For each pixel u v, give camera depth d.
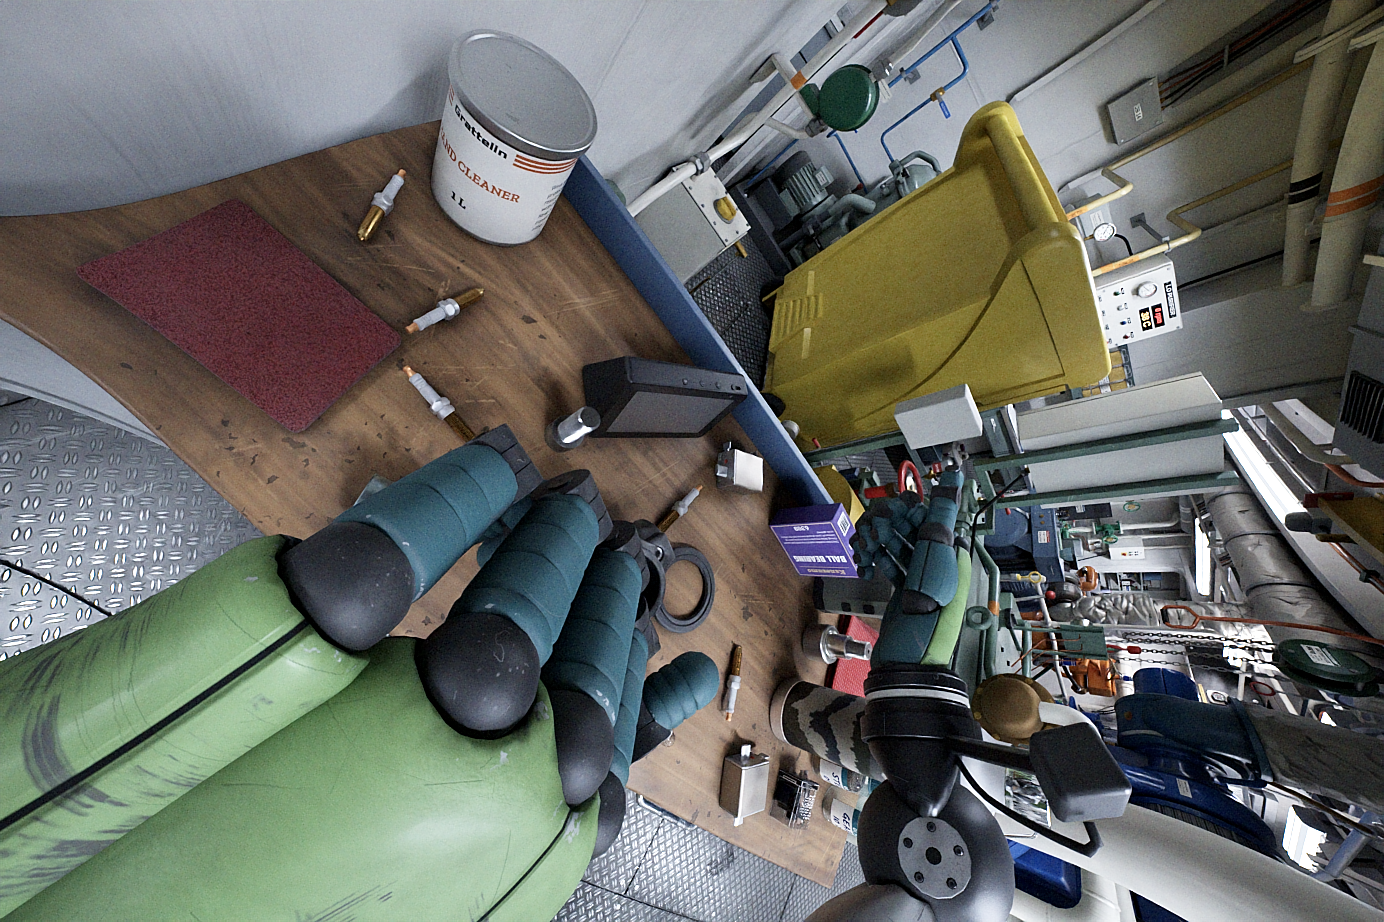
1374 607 1.582
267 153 0.257
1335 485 1.641
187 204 0.196
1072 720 0.743
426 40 0.276
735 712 0.407
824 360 1.461
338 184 0.256
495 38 0.234
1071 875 1.600
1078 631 1.312
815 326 1.617
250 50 0.196
